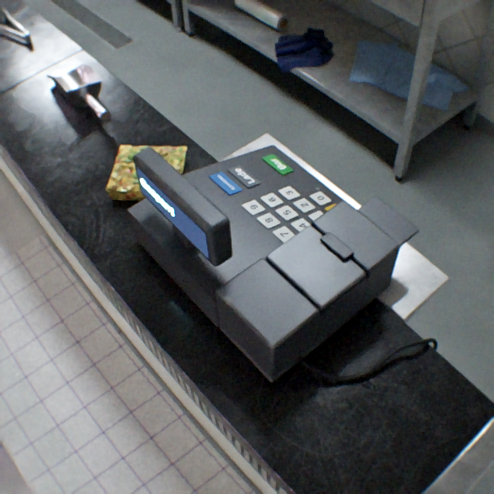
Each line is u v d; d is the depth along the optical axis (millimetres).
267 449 772
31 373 1065
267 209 935
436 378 827
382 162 2348
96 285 1062
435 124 2169
